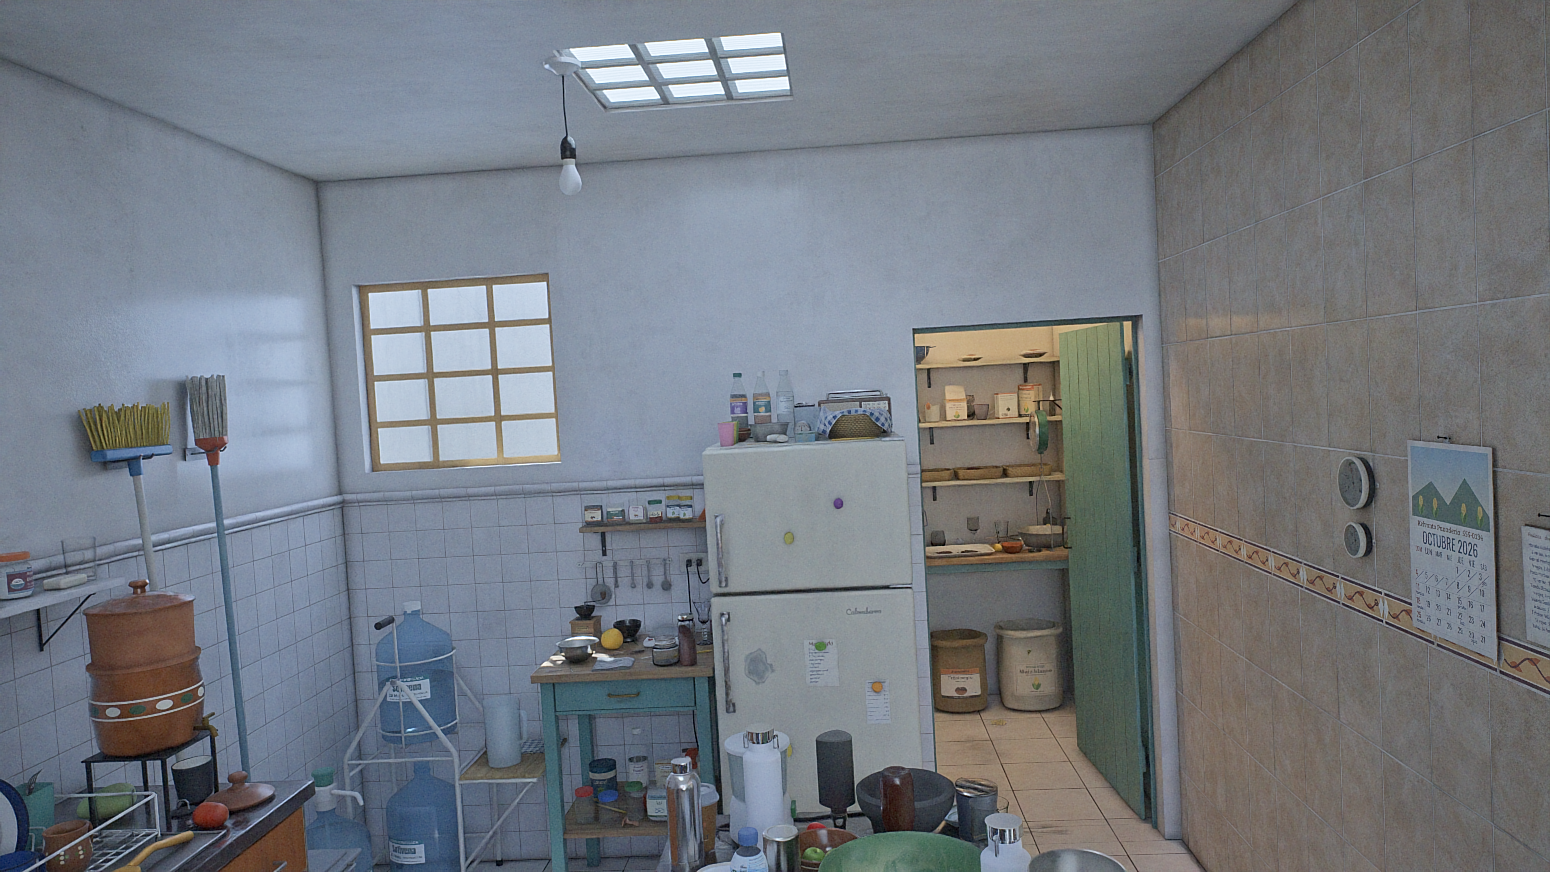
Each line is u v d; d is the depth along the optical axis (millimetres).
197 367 3145
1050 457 5709
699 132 3517
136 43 2410
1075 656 4801
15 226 2471
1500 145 1825
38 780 2441
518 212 3907
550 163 3847
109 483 2741
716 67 2865
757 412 3650
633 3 2337
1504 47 1800
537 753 3785
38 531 2491
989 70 2997
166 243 3030
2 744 2344
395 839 3673
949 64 2919
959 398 5537
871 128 3595
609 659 3541
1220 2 2544
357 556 3992
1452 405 2010
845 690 3187
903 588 3176
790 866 1828
